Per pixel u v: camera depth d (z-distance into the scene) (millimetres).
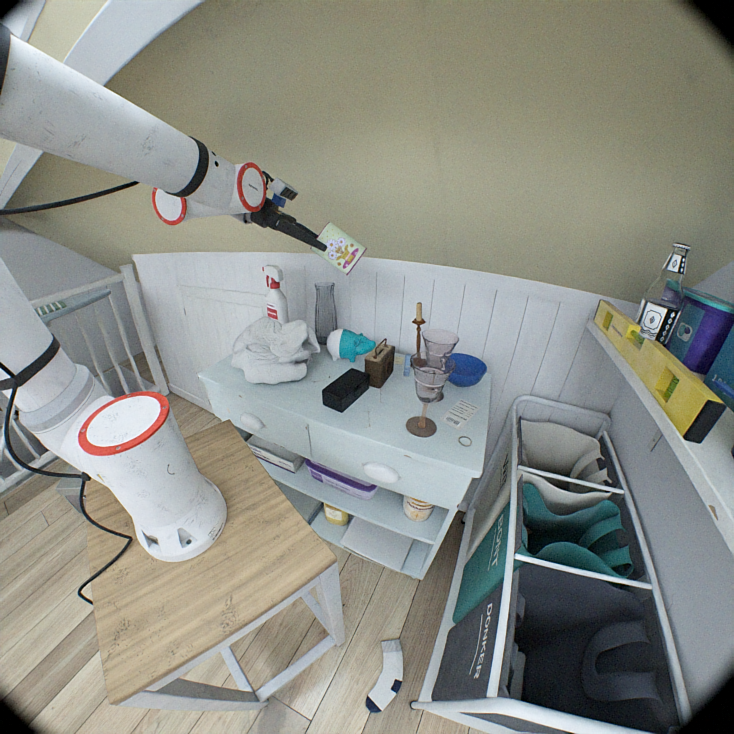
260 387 738
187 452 334
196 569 312
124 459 241
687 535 307
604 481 584
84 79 137
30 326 222
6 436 196
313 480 906
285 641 703
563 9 155
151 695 194
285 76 321
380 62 277
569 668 387
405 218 614
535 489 574
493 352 823
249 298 1143
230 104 383
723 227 272
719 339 277
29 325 221
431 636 720
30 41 231
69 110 135
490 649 348
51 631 557
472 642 447
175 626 243
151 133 211
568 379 746
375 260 846
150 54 284
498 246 598
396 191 533
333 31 245
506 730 410
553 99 249
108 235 1188
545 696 404
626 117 225
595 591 376
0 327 189
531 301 710
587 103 234
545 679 435
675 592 282
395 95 322
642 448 514
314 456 715
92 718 399
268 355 738
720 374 256
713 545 252
